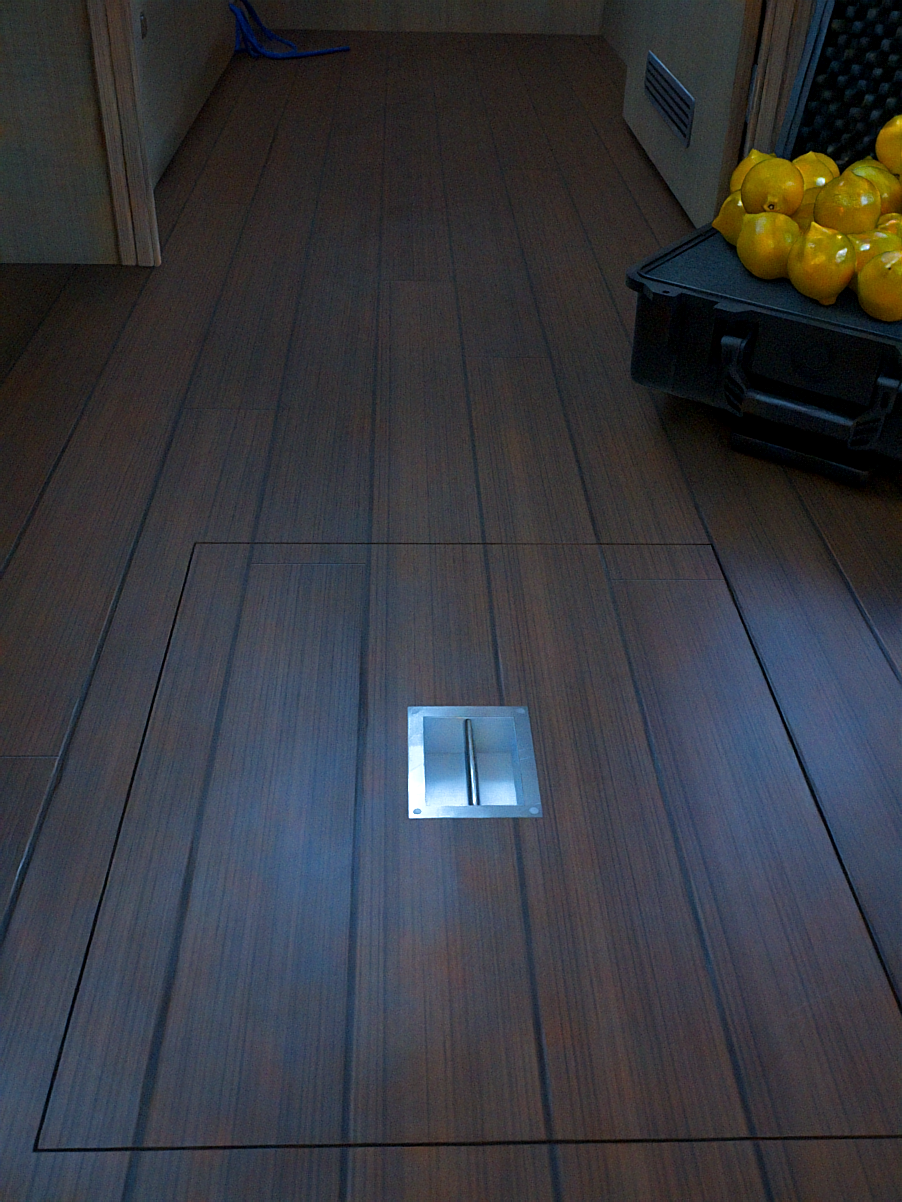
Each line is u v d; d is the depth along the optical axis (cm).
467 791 78.4
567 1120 58.8
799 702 86.0
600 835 74.8
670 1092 60.2
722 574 99.8
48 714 83.1
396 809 76.2
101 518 104.9
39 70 145.0
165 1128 58.0
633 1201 55.5
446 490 110.4
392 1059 61.4
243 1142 57.5
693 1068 61.3
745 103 153.8
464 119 230.4
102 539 102.1
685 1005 64.5
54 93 146.5
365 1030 62.8
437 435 119.6
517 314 147.1
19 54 143.9
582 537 104.1
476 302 150.2
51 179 152.3
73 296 148.8
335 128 222.2
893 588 98.6
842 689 87.4
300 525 104.7
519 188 192.4
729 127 155.4
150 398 125.2
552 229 175.2
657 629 93.1
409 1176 56.3
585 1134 58.2
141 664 88.0
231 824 74.8
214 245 165.9
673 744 82.0
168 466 113.0
